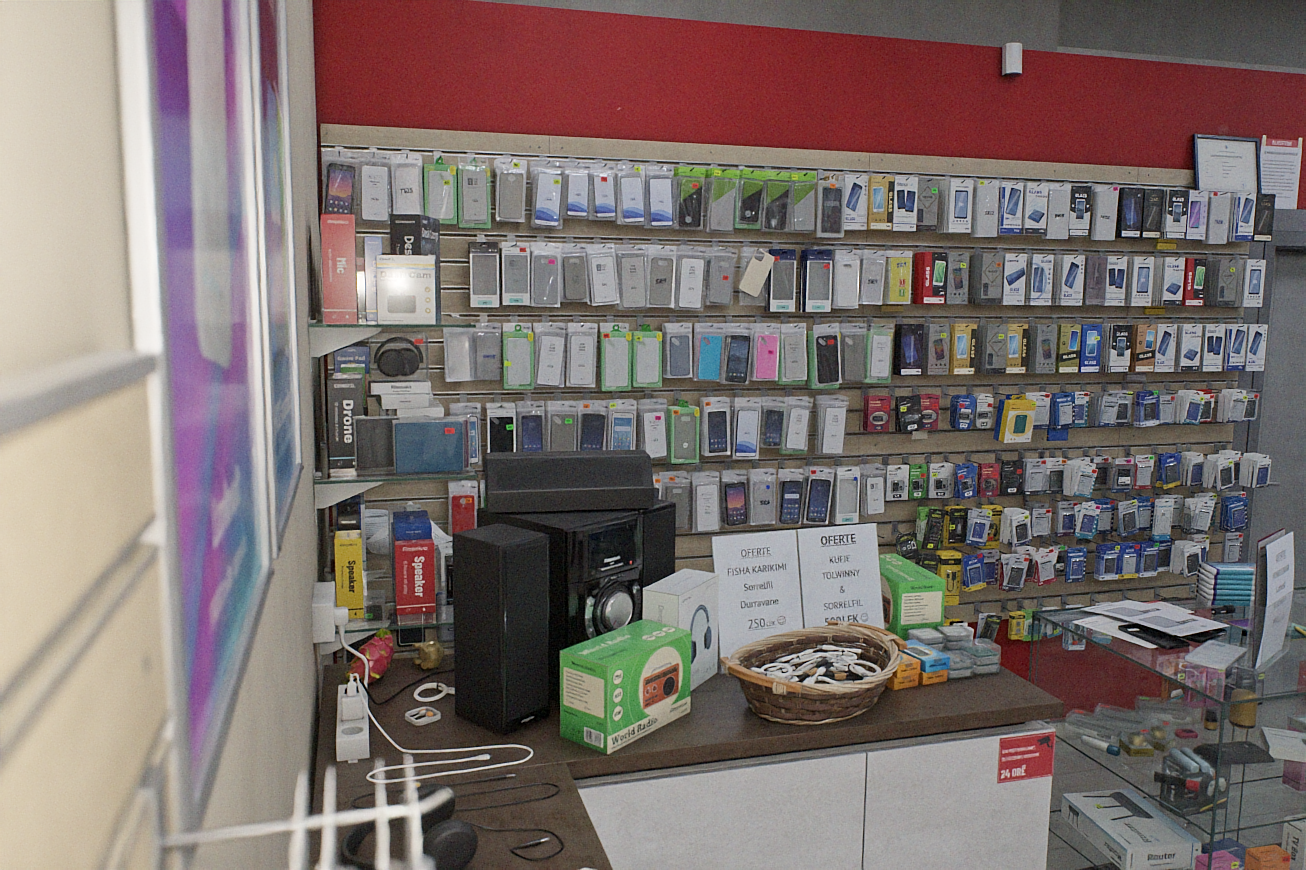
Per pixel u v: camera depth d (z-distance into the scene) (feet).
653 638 6.516
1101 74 12.815
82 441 1.021
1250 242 13.765
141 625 1.267
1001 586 12.653
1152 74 13.023
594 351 11.120
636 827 6.251
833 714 6.567
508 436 10.921
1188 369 13.310
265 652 3.538
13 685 0.795
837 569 7.812
